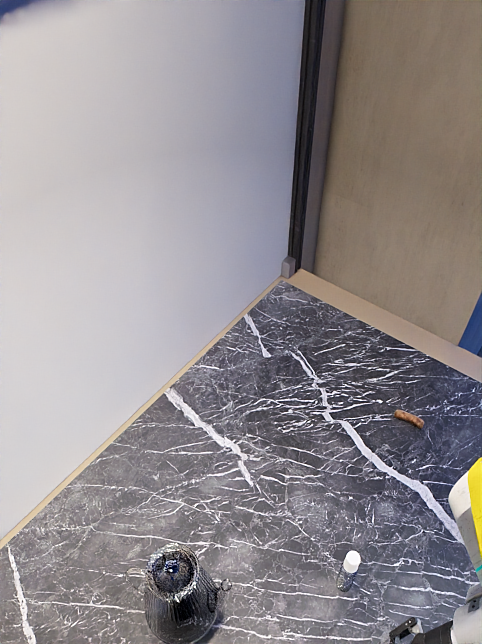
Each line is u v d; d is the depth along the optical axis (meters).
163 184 0.797
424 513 0.884
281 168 1.054
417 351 1.111
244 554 0.845
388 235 1.311
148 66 0.674
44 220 0.652
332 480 0.925
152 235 0.829
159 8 0.647
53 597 0.807
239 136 0.895
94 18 0.584
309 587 0.811
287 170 1.076
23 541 0.864
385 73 1.080
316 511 0.889
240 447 0.970
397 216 1.262
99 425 0.949
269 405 1.029
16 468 0.820
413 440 0.974
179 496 0.910
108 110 0.655
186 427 0.999
